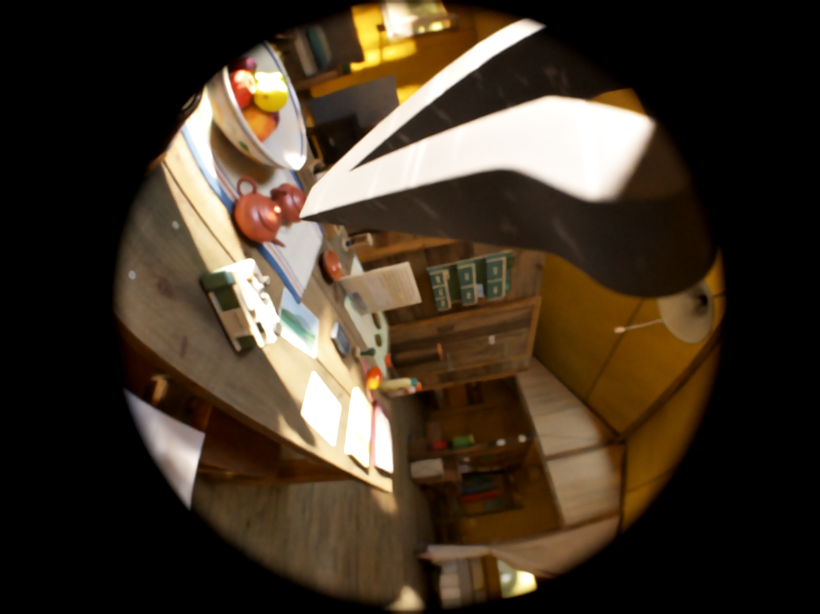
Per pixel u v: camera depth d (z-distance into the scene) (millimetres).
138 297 241
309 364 579
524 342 3125
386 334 1349
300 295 598
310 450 506
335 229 804
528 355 3336
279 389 459
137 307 238
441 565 3323
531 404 4466
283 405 459
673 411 2531
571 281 3312
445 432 6703
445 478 4192
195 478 876
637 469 3053
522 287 2542
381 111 2907
